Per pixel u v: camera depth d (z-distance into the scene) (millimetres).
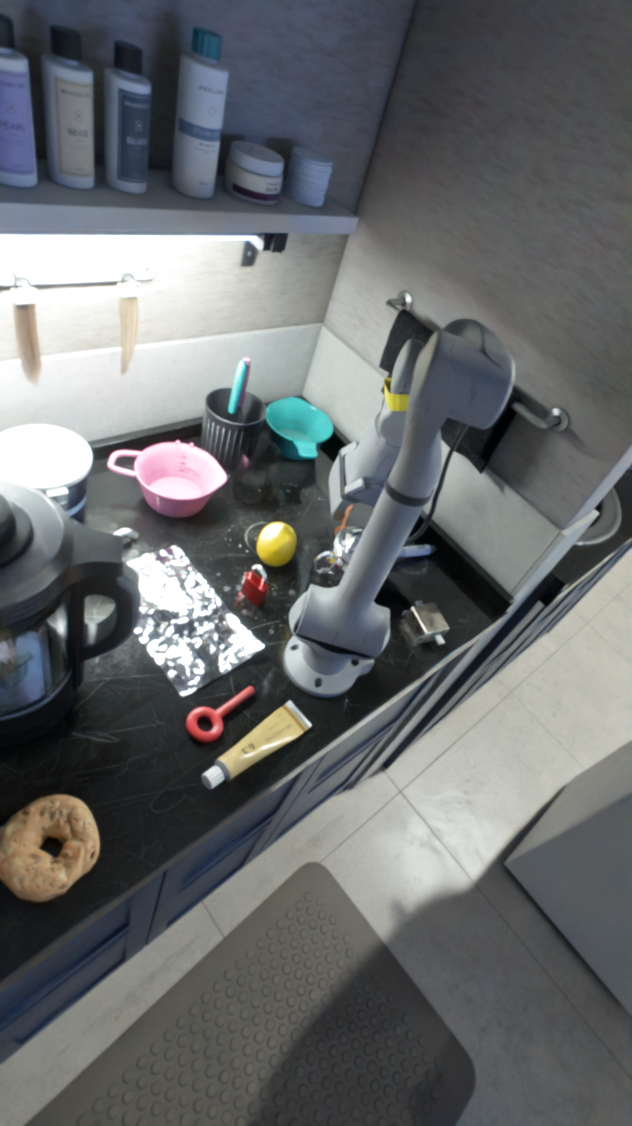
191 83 589
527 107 706
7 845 526
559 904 1460
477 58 728
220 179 740
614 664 2283
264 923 1331
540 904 1514
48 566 459
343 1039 1230
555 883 1444
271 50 687
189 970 1235
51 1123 1026
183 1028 1164
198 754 664
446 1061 1260
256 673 757
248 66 683
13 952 499
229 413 954
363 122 839
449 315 887
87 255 714
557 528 869
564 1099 1284
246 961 1271
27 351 709
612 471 795
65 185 580
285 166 808
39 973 692
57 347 777
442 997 1345
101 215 581
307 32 699
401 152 850
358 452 829
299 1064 1182
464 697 1648
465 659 1147
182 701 700
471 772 1769
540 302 778
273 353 1049
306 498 1018
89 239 704
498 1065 1289
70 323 765
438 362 454
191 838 602
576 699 2098
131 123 572
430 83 783
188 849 609
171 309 853
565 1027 1380
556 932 1523
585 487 823
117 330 819
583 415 789
